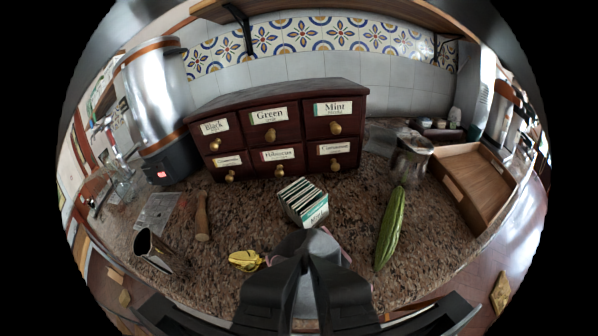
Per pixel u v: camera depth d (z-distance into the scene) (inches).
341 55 19.65
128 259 6.44
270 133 11.14
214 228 11.11
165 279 6.55
